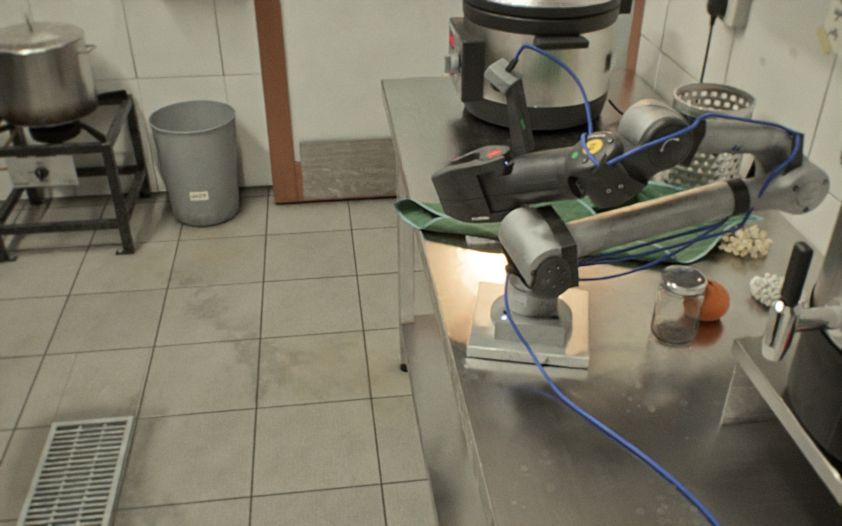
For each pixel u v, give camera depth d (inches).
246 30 114.03
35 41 98.09
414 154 60.78
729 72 59.42
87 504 73.66
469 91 63.59
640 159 37.50
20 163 100.96
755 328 42.91
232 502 74.04
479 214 42.89
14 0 107.91
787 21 51.74
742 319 43.58
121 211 106.24
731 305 44.66
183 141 107.97
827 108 48.26
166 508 73.41
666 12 69.36
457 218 44.06
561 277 38.39
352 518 72.61
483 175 41.63
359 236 114.09
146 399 85.55
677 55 67.77
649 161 37.56
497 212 42.44
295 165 118.56
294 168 118.77
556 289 38.55
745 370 33.37
